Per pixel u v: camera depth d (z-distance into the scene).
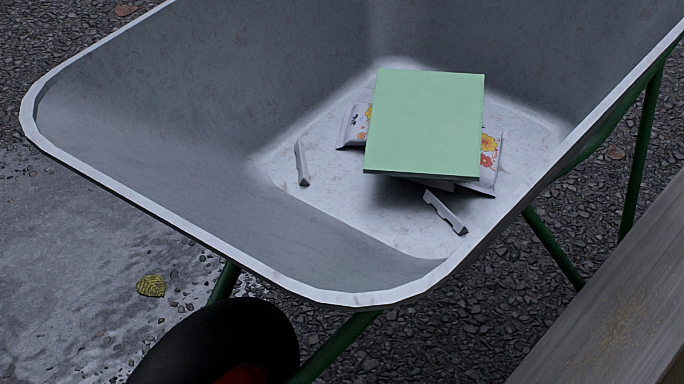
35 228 2.056
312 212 1.571
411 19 1.854
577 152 1.632
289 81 1.719
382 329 1.851
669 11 1.592
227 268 1.566
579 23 1.700
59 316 1.884
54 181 2.159
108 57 1.465
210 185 1.497
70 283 1.944
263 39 1.670
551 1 1.722
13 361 1.809
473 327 1.852
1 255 2.001
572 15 1.705
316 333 1.847
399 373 1.778
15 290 1.933
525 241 2.010
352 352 1.814
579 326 1.491
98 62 1.454
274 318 1.456
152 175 1.395
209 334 1.357
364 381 1.767
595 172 2.157
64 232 2.046
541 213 2.068
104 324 1.869
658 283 1.551
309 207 1.584
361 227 1.553
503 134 1.712
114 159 1.386
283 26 1.698
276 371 1.514
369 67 1.843
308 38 1.741
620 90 1.360
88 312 1.891
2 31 2.580
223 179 1.570
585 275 1.942
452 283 1.931
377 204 1.590
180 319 1.875
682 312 1.508
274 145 1.691
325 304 1.094
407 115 1.640
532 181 1.230
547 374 1.428
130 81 1.495
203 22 1.580
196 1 1.567
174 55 1.546
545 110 1.741
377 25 1.850
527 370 1.434
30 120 1.328
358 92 1.802
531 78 1.753
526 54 1.754
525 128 1.723
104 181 1.240
